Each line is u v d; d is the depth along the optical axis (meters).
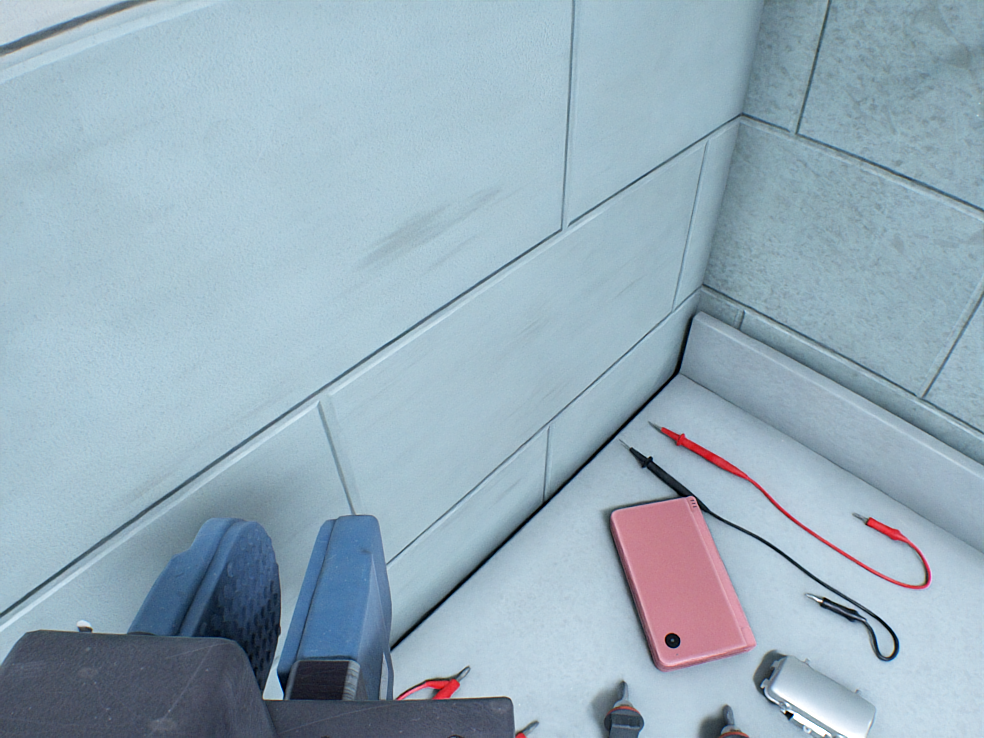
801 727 0.496
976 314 0.514
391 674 0.140
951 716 0.490
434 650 0.559
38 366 0.217
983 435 0.564
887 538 0.621
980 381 0.541
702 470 0.690
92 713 0.062
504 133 0.350
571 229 0.452
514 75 0.332
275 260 0.279
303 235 0.283
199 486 0.308
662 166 0.509
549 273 0.459
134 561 0.297
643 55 0.412
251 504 0.343
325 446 0.367
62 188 0.195
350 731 0.084
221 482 0.318
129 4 0.182
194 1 0.197
